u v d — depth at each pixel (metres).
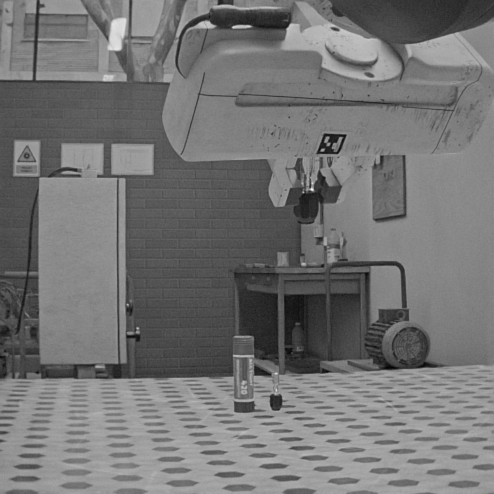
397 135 0.533
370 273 5.236
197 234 6.641
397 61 0.503
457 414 1.012
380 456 0.796
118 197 1.872
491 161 3.705
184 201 6.633
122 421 0.987
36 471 0.721
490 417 0.982
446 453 0.798
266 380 1.368
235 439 0.888
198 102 0.465
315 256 6.421
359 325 5.425
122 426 0.955
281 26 0.465
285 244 6.796
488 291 3.722
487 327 3.723
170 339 6.541
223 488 0.682
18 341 4.634
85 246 1.847
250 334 6.687
